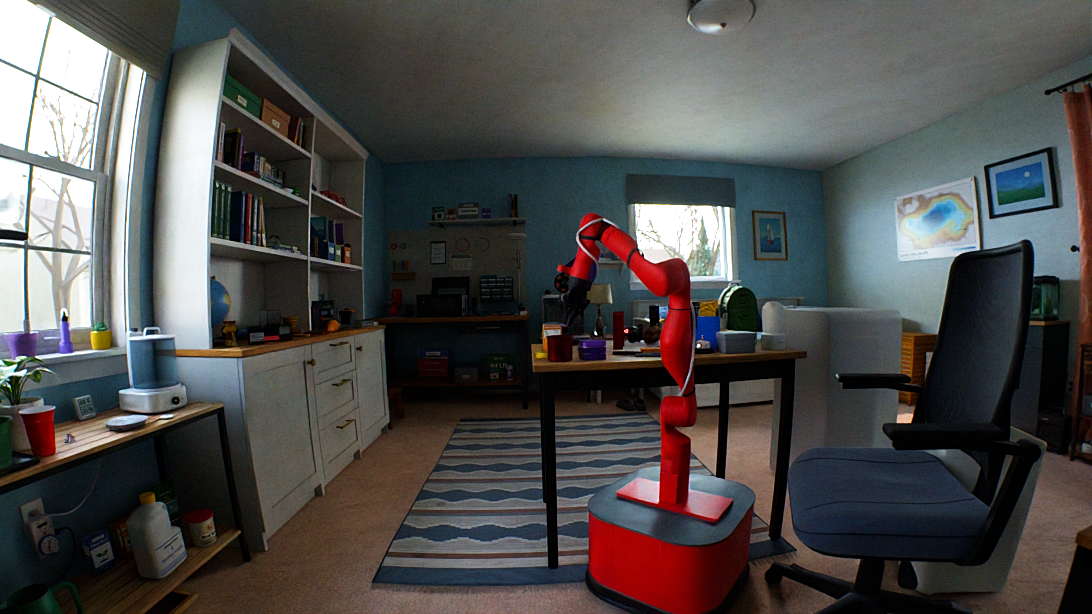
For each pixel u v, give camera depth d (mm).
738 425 2894
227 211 1442
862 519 706
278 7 1606
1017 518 806
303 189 2075
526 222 4280
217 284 1430
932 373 953
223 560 1220
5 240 605
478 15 1911
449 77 2546
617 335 1612
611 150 4100
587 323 4337
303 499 1741
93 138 1063
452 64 2386
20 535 676
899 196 3249
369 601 1130
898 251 3325
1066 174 1716
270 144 1806
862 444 1505
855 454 1042
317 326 2190
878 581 837
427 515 1732
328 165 2827
